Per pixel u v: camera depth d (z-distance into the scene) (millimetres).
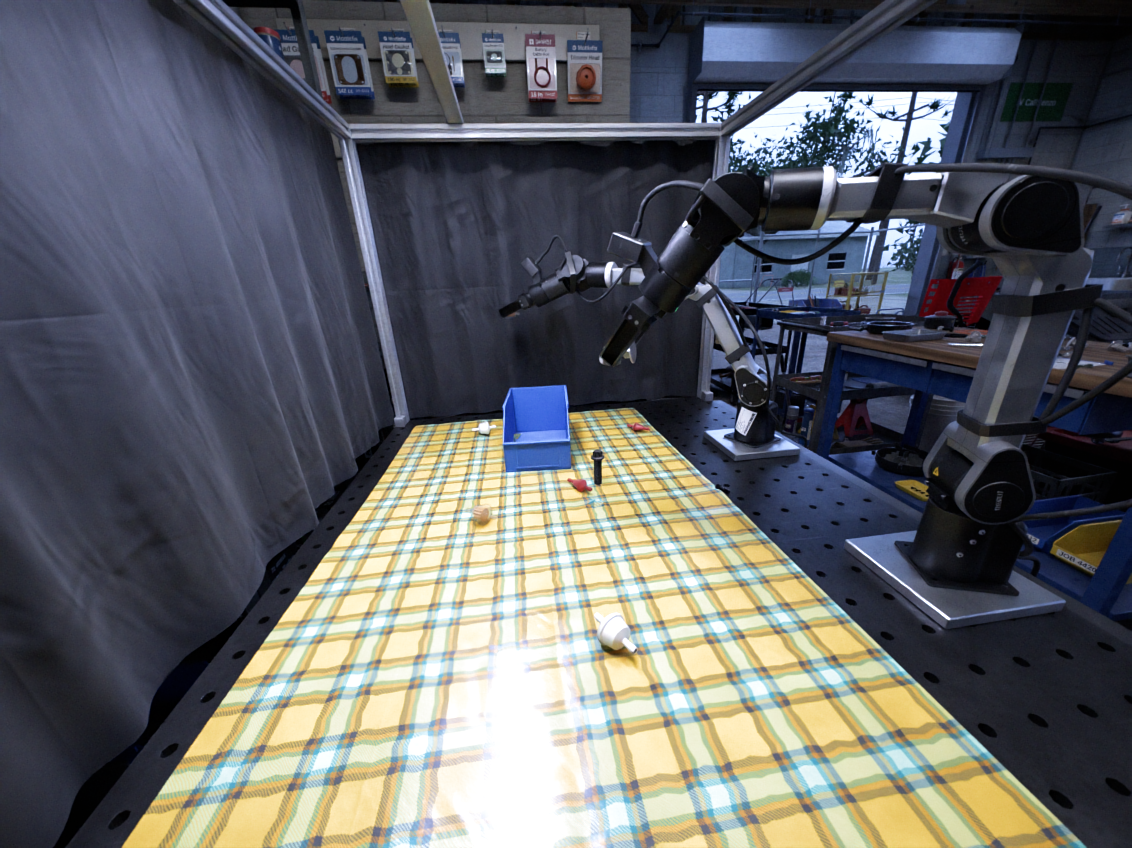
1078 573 1306
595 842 296
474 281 1162
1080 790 314
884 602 496
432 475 879
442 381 1227
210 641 819
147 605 427
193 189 510
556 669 429
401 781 338
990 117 5200
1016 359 410
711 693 397
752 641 451
